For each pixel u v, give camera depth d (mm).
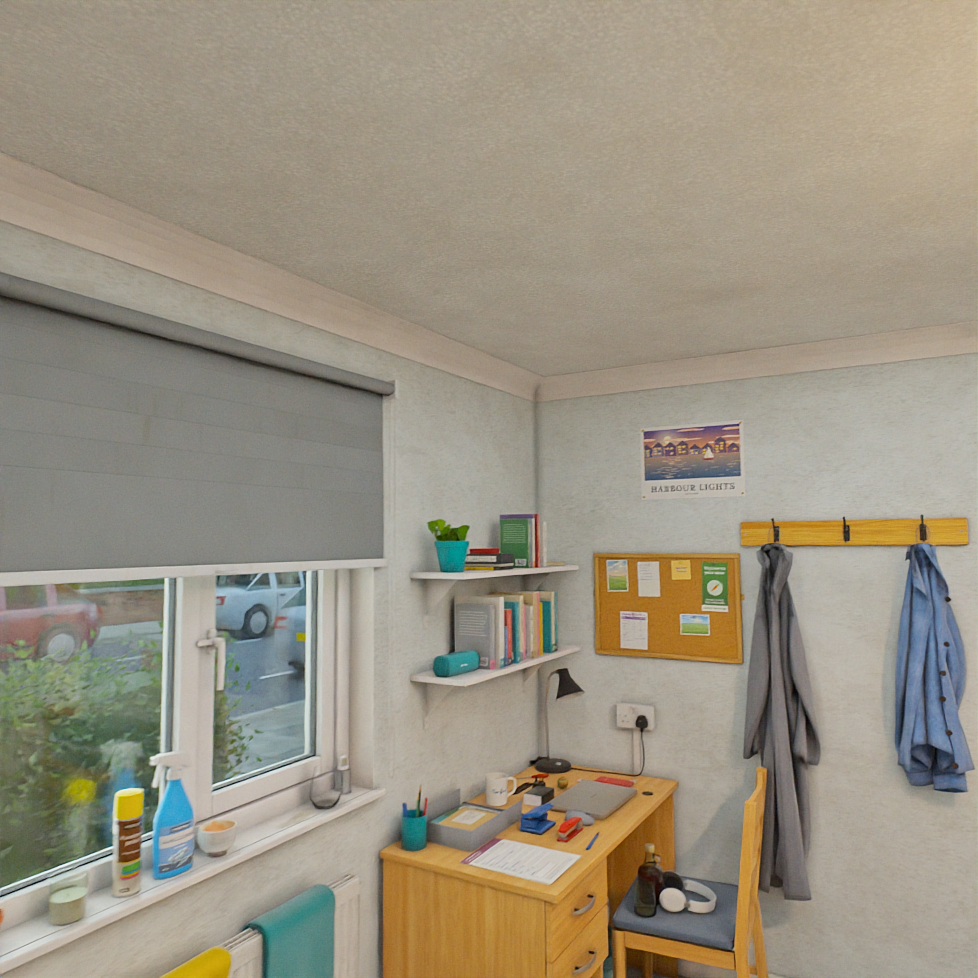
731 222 1707
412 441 2583
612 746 3121
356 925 2115
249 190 1534
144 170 1448
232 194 1550
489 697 2946
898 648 2508
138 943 1636
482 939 2116
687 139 1351
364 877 2274
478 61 1127
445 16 1030
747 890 2273
